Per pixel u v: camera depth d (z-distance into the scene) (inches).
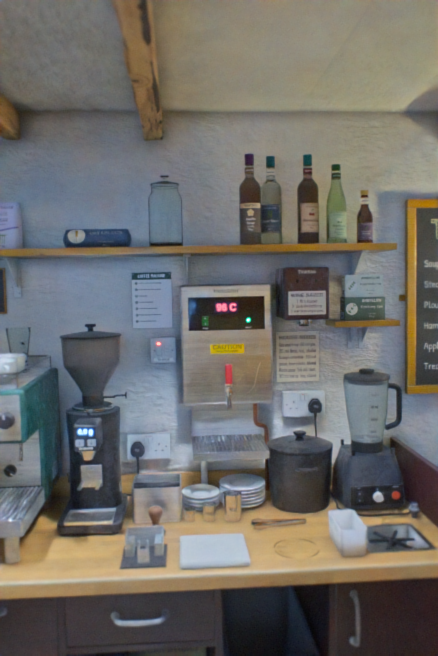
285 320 82.15
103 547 65.00
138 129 79.18
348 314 78.34
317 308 75.31
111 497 72.60
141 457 80.68
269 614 80.81
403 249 82.39
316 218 76.86
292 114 80.30
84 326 80.43
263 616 80.77
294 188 80.95
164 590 58.38
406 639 62.09
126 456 82.08
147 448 80.64
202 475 81.41
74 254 71.89
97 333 71.81
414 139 81.53
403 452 78.88
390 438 83.77
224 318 76.40
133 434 80.60
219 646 60.89
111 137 79.06
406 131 81.41
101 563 61.23
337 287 82.23
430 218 81.88
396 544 65.79
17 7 48.63
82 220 79.66
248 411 82.02
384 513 72.26
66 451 81.61
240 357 76.95
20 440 61.43
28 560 62.16
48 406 72.17
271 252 75.51
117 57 60.11
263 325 76.77
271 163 77.36
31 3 48.10
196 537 66.01
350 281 78.22
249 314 76.56
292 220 81.24
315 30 54.23
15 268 78.45
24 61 60.56
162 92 71.20
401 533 69.22
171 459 82.51
